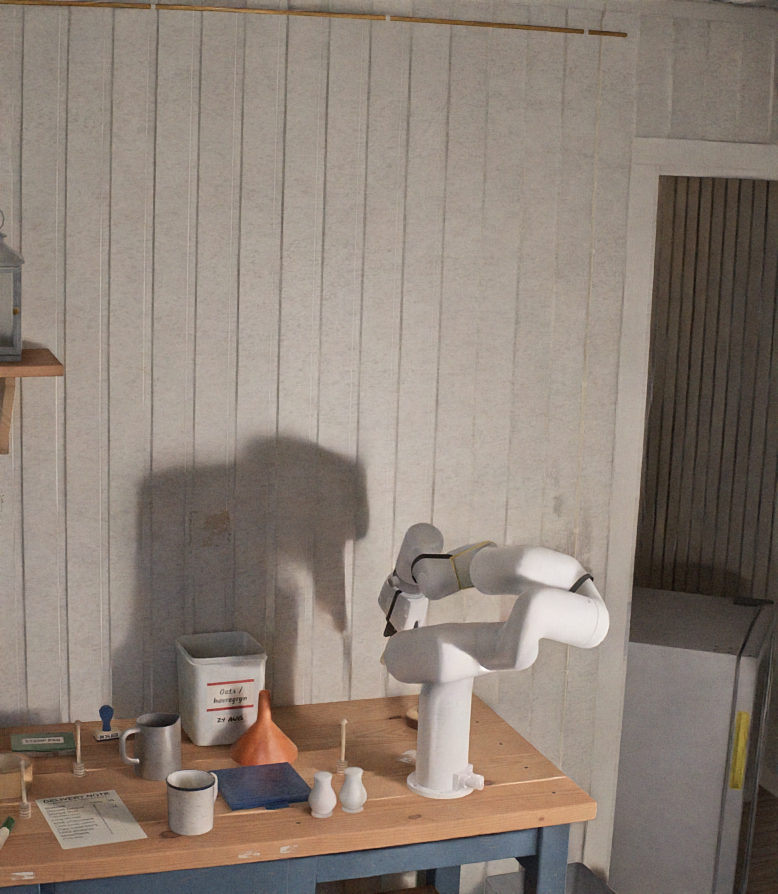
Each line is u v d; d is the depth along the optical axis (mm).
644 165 3249
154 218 2942
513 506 3311
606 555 3408
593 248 3246
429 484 3244
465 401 3227
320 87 3003
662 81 3233
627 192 3264
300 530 3162
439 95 3079
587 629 2545
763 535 4947
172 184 2939
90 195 2892
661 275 5526
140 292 2960
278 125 2991
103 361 2969
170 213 2949
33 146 2838
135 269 2948
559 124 3183
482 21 3077
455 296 3174
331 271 3077
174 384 3017
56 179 2865
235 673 2969
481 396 3236
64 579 3026
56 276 2905
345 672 3265
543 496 3333
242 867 2606
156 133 2910
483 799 2786
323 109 3014
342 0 2976
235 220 3000
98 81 2854
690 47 3240
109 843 2548
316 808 2677
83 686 3074
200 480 3072
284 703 3225
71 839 2553
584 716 3474
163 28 2874
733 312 5090
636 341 3323
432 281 3151
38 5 2789
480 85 3110
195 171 2956
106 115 2879
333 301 3091
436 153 3100
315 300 3085
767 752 4944
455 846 2768
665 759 3734
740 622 3888
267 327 3056
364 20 3005
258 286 3034
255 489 3113
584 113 3189
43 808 2667
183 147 2932
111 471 3009
